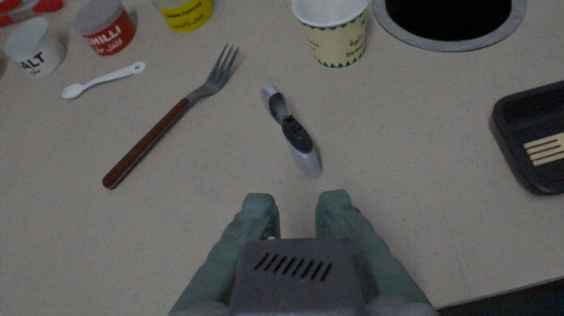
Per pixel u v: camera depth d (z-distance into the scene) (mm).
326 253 122
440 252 339
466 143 385
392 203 370
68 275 397
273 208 228
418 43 457
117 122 491
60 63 580
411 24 863
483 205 352
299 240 130
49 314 379
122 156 462
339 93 445
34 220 442
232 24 540
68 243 417
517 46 431
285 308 101
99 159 467
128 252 398
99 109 510
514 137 344
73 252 410
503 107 362
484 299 316
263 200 225
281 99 384
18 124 532
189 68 513
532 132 372
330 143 415
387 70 448
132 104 502
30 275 406
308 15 459
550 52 419
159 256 389
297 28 510
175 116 459
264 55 497
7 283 407
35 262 413
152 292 371
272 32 516
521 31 441
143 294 372
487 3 535
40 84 566
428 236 348
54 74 570
